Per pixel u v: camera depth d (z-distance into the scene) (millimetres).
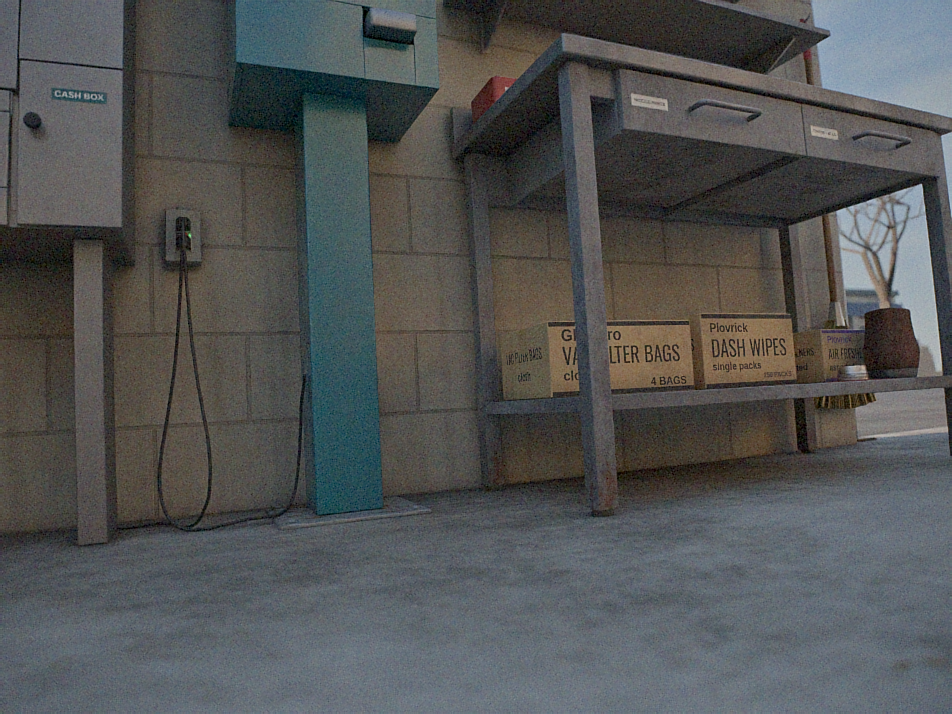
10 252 1276
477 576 842
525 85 1375
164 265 1484
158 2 1524
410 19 1379
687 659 537
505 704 476
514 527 1159
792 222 2111
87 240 1215
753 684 481
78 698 514
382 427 1649
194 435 1479
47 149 1134
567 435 1851
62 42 1156
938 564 754
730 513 1166
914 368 1648
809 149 1490
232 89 1386
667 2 1831
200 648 622
